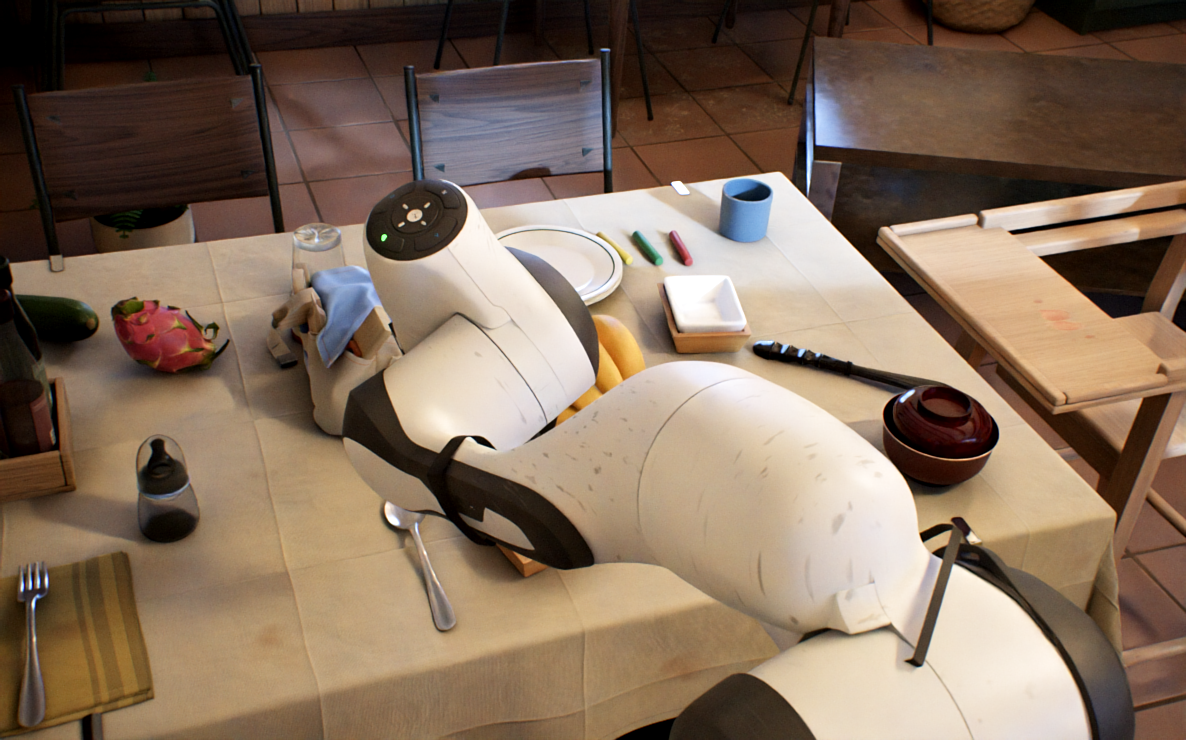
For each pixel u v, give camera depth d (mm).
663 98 4100
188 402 1553
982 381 1676
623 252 1855
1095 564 1528
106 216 3038
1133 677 2317
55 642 1257
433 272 872
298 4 4159
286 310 1518
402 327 943
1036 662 601
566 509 716
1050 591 635
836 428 635
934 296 1872
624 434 690
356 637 1279
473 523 799
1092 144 2953
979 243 1986
